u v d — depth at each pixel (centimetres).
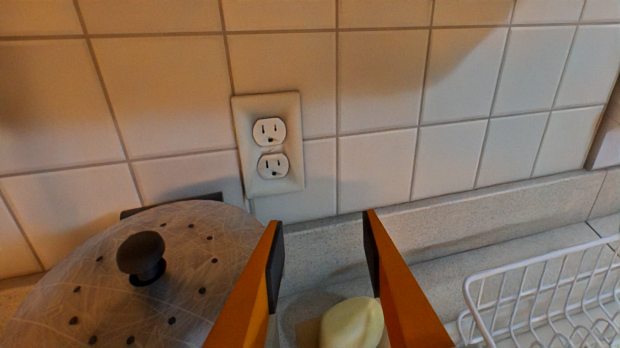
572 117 51.5
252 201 40.3
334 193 43.7
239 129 35.3
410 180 46.8
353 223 45.2
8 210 32.3
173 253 26.2
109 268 25.0
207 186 37.6
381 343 43.3
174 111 33.0
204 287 24.6
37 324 22.2
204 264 26.0
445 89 41.9
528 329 45.4
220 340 8.0
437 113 43.1
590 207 61.9
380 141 42.3
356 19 34.6
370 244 12.0
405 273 10.2
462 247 55.1
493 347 30.4
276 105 35.4
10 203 32.0
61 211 33.9
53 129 30.4
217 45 31.6
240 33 31.7
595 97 51.1
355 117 39.6
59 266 26.4
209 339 8.0
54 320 22.2
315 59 35.1
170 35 30.0
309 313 45.8
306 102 36.9
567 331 46.0
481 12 38.7
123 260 22.6
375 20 35.2
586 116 52.4
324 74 36.1
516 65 43.7
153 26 29.3
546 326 46.3
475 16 38.7
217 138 35.5
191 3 29.4
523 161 52.5
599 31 45.5
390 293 9.4
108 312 22.5
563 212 59.8
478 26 39.4
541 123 50.0
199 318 23.0
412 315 8.6
